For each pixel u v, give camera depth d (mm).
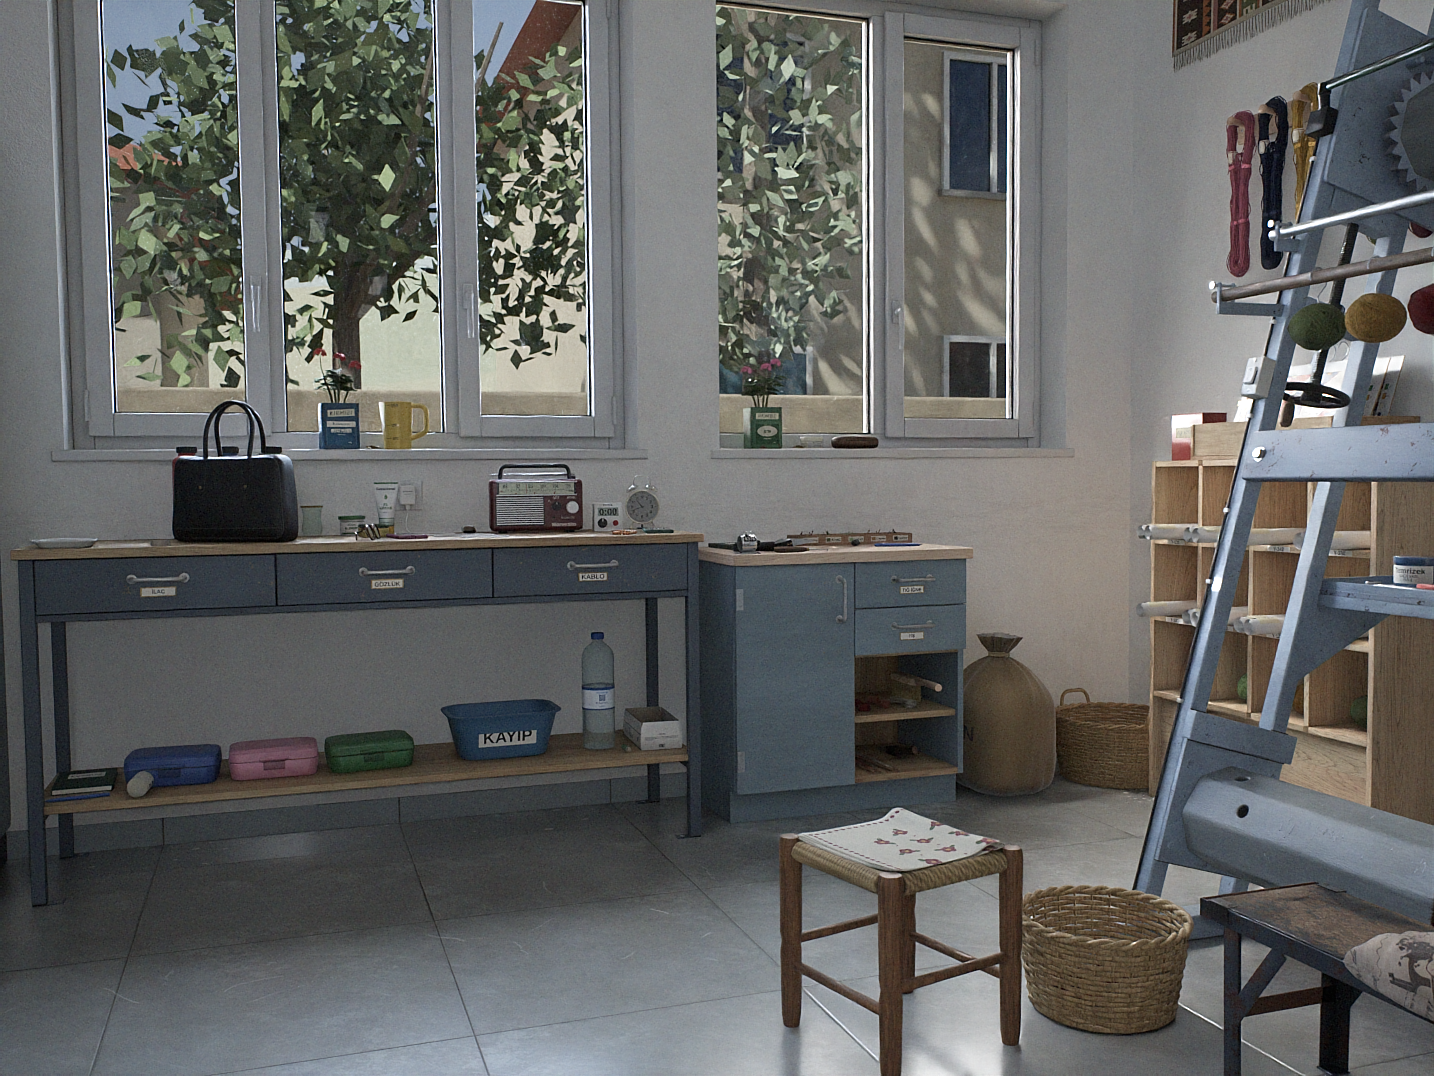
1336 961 1731
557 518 3437
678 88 3678
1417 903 2003
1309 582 2633
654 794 3705
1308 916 1892
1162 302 4068
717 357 3757
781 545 3495
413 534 3166
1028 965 2251
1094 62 4123
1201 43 3857
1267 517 3313
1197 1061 2042
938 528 4023
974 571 4073
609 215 3756
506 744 3295
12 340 3158
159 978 2425
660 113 3664
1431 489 2976
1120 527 4245
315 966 2477
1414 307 2078
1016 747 3700
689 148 3698
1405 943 1570
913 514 3992
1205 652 2557
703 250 3727
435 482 3510
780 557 3399
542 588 3176
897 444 4123
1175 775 2545
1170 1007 2164
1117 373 4211
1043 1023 2189
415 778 3114
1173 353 4025
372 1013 2256
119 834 3285
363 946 2582
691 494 3752
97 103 3303
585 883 2971
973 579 4073
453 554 3100
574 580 3201
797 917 2168
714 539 3782
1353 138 2599
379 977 2419
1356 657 3180
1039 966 2198
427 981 2398
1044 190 4238
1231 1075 1941
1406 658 2977
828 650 3480
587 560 3210
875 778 3567
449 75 3609
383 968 2464
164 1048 2124
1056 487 4157
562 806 3662
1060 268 4163
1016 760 3699
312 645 3426
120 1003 2310
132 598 2873
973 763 3749
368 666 3476
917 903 2810
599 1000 2303
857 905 2801
